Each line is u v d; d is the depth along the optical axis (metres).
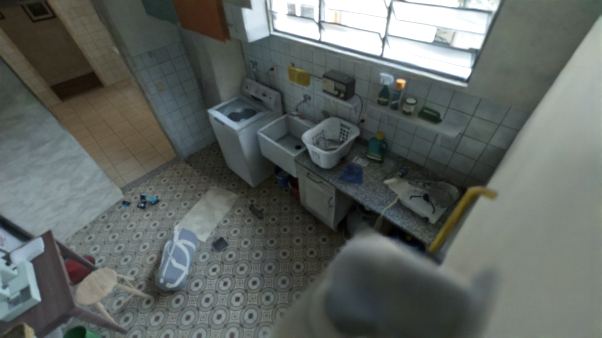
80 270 2.503
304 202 2.726
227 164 3.469
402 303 0.235
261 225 2.843
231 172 3.477
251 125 2.674
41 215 2.597
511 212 0.335
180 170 3.573
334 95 2.101
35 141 2.359
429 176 2.022
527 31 1.194
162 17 1.526
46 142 2.430
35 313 1.627
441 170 1.935
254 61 2.892
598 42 0.568
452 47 1.430
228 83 3.029
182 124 3.460
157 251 2.698
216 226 2.872
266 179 3.340
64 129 2.580
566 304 0.113
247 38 2.328
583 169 0.192
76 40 4.993
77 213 2.876
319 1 1.918
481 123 1.552
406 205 1.818
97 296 1.964
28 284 1.693
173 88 3.147
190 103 3.400
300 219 2.865
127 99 5.193
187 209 3.072
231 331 2.125
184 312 2.254
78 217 2.900
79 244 2.823
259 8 2.267
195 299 2.326
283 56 2.502
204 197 3.188
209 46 2.657
